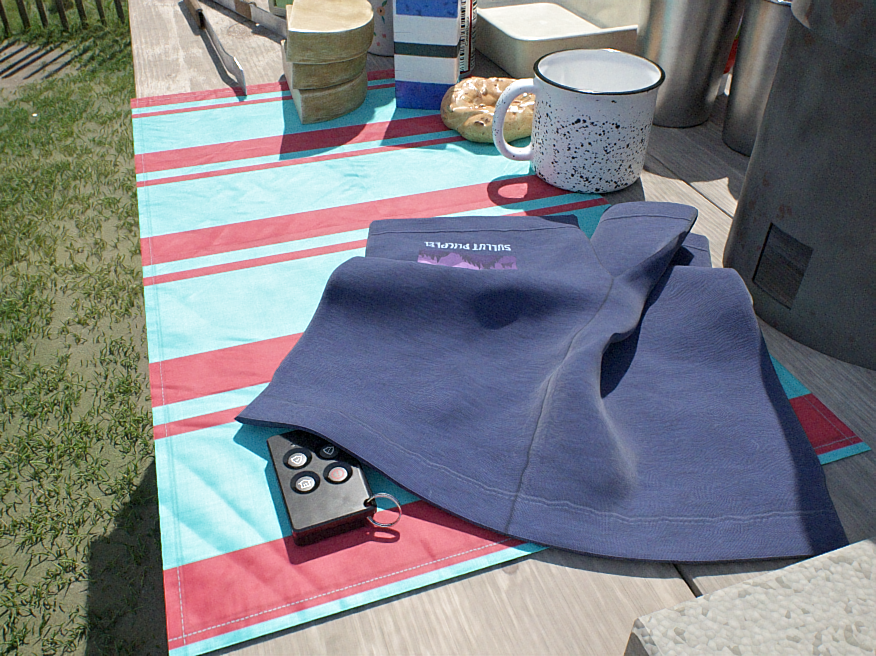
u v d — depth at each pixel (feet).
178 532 1.027
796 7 1.243
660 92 2.052
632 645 0.841
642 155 1.773
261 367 1.295
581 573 0.988
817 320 1.317
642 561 0.985
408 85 2.145
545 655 0.899
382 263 1.354
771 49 1.783
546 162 1.781
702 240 1.612
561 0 3.040
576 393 1.111
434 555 1.000
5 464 4.749
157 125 2.088
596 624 0.931
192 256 1.568
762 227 1.368
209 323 1.390
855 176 1.166
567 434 1.078
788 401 1.221
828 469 1.129
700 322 1.316
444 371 1.250
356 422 1.129
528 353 1.292
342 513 1.007
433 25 2.030
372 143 2.004
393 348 1.306
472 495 1.059
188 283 1.491
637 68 1.797
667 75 2.014
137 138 2.021
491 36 2.425
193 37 2.714
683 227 1.459
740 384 1.245
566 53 1.829
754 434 1.149
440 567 0.986
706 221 1.704
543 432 1.108
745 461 1.111
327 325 1.341
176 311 1.418
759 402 1.212
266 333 1.368
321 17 1.999
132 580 4.112
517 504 1.047
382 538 1.021
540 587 0.971
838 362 1.321
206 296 1.457
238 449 1.146
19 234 6.959
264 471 1.113
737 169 1.911
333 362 1.284
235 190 1.794
